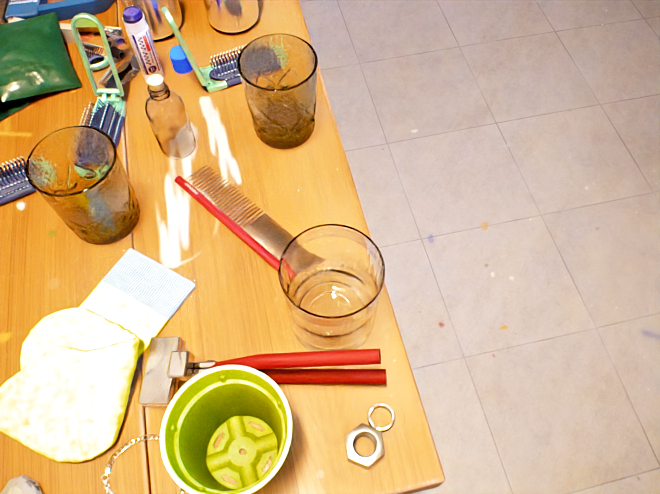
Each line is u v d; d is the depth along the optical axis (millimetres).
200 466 459
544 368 1347
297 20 754
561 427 1280
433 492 1215
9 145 653
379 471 481
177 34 606
